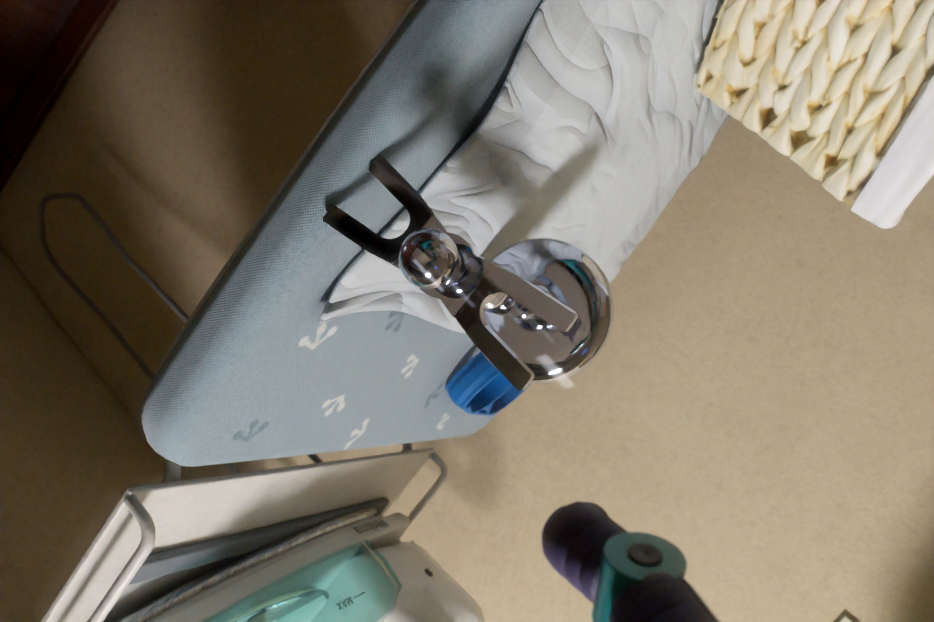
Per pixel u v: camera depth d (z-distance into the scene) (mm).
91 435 804
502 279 237
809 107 392
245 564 426
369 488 550
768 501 636
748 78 405
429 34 254
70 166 987
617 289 704
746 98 415
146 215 924
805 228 650
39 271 986
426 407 471
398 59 257
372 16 837
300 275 272
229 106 896
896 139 355
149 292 907
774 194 663
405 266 229
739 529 641
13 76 1003
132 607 378
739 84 413
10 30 957
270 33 887
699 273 679
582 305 351
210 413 284
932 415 596
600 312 350
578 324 351
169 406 277
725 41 401
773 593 625
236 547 417
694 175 690
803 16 359
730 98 424
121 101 965
